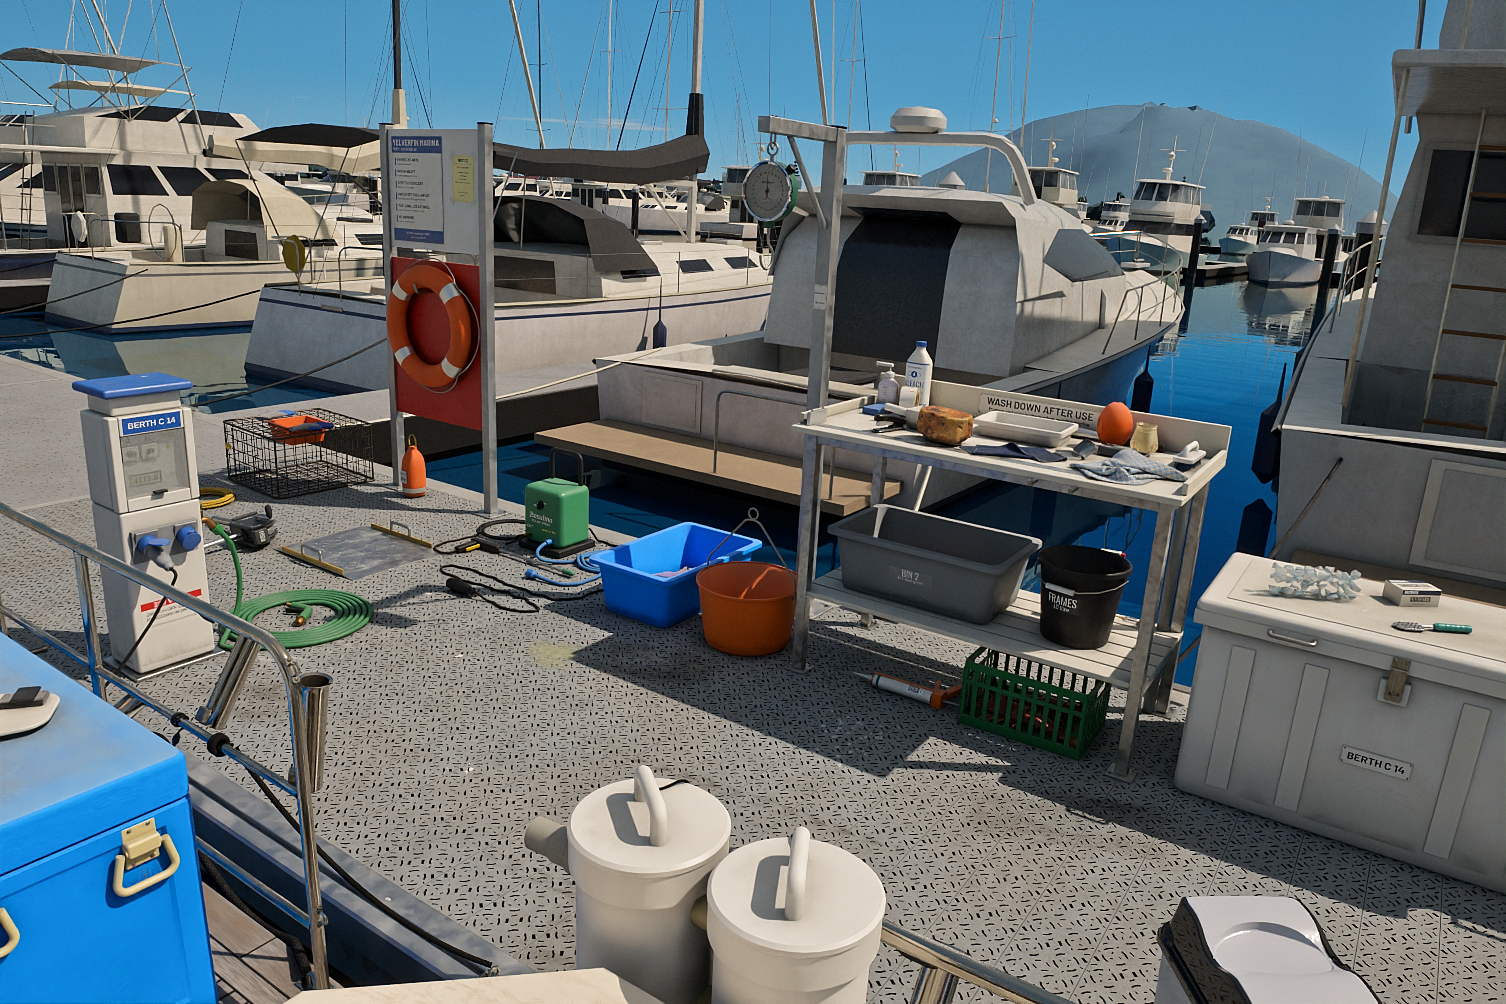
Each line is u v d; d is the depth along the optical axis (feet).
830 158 12.063
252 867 8.268
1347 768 8.871
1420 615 9.070
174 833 6.007
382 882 7.854
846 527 11.813
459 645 12.037
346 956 7.686
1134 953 7.531
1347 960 7.536
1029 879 8.342
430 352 16.943
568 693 11.042
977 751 10.315
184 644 11.088
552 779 9.404
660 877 3.595
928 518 12.216
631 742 10.127
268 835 8.437
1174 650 10.925
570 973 3.577
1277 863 8.691
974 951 7.495
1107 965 7.396
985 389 11.867
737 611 11.928
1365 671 8.640
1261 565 10.211
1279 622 8.894
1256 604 9.155
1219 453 10.353
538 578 14.137
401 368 17.449
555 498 14.898
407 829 8.531
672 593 12.670
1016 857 8.625
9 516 7.742
